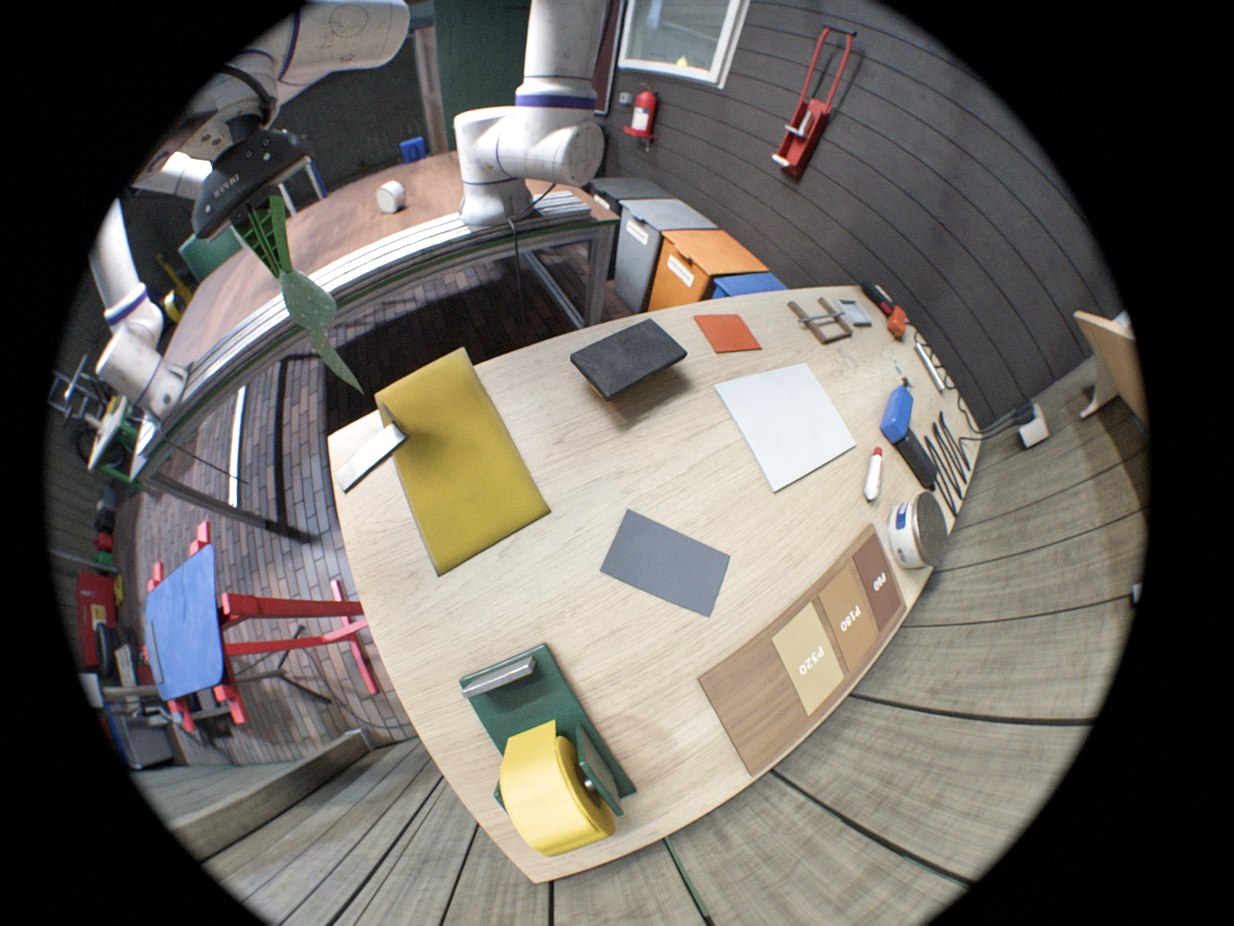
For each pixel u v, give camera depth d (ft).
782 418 1.198
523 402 1.109
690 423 1.150
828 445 1.185
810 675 0.831
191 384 1.273
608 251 2.779
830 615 0.913
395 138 8.391
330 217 2.384
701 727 0.783
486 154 1.381
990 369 1.467
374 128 7.177
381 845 0.718
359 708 2.740
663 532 0.990
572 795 0.427
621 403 1.147
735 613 0.925
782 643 0.869
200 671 0.553
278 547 3.269
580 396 1.140
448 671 0.779
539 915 0.357
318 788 1.369
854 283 2.615
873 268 2.278
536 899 0.436
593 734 0.727
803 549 1.024
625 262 4.723
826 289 1.750
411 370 4.513
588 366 1.032
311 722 2.466
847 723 0.731
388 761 2.056
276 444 3.798
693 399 1.191
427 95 5.266
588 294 3.388
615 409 1.136
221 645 0.702
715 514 1.037
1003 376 1.340
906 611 0.964
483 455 1.017
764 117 2.031
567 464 1.044
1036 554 0.452
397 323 4.883
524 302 5.229
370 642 3.120
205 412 1.472
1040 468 0.660
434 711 0.725
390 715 2.798
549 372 1.165
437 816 1.056
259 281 1.901
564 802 0.416
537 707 0.742
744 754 0.727
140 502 2.570
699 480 1.074
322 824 0.798
